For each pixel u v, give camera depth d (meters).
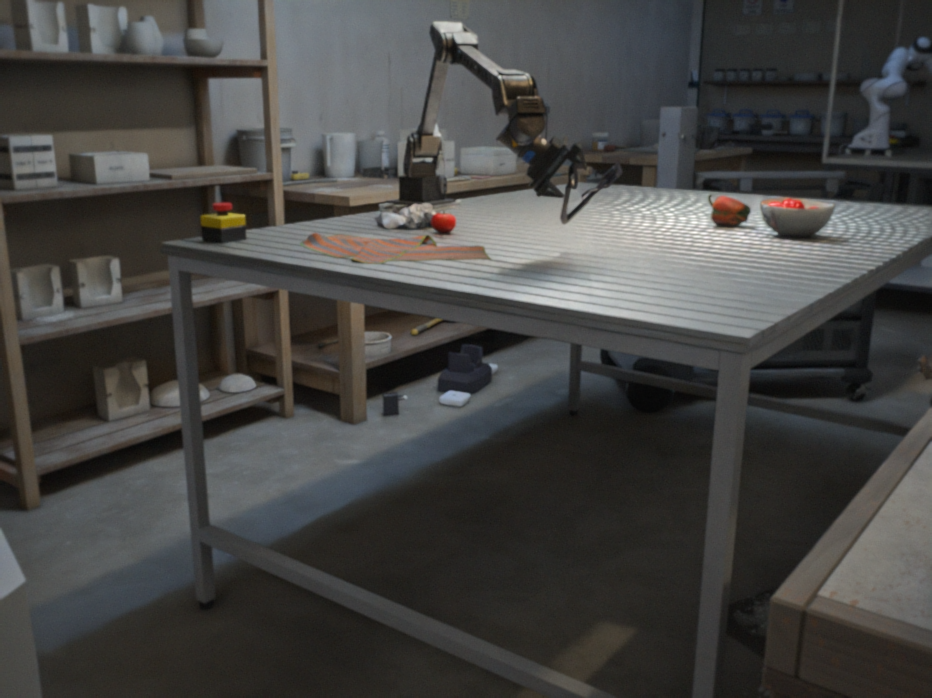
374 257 1.812
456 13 4.551
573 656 2.041
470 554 2.488
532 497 2.839
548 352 4.419
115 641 2.087
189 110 3.427
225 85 3.536
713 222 2.266
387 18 4.176
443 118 4.608
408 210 2.276
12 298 2.582
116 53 2.913
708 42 8.274
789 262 1.795
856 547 0.890
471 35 2.113
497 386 3.905
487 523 2.667
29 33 2.675
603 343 1.390
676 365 3.593
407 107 4.382
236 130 3.514
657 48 6.302
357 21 4.031
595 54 5.667
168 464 3.075
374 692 1.915
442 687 1.932
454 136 4.701
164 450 3.194
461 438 3.319
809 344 3.672
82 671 1.979
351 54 4.035
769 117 7.858
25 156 2.656
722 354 1.280
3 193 2.572
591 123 5.766
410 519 2.689
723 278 1.647
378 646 2.074
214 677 1.961
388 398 3.525
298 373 3.588
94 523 2.654
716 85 8.313
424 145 2.444
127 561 2.441
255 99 3.661
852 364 3.708
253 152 3.489
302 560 2.451
